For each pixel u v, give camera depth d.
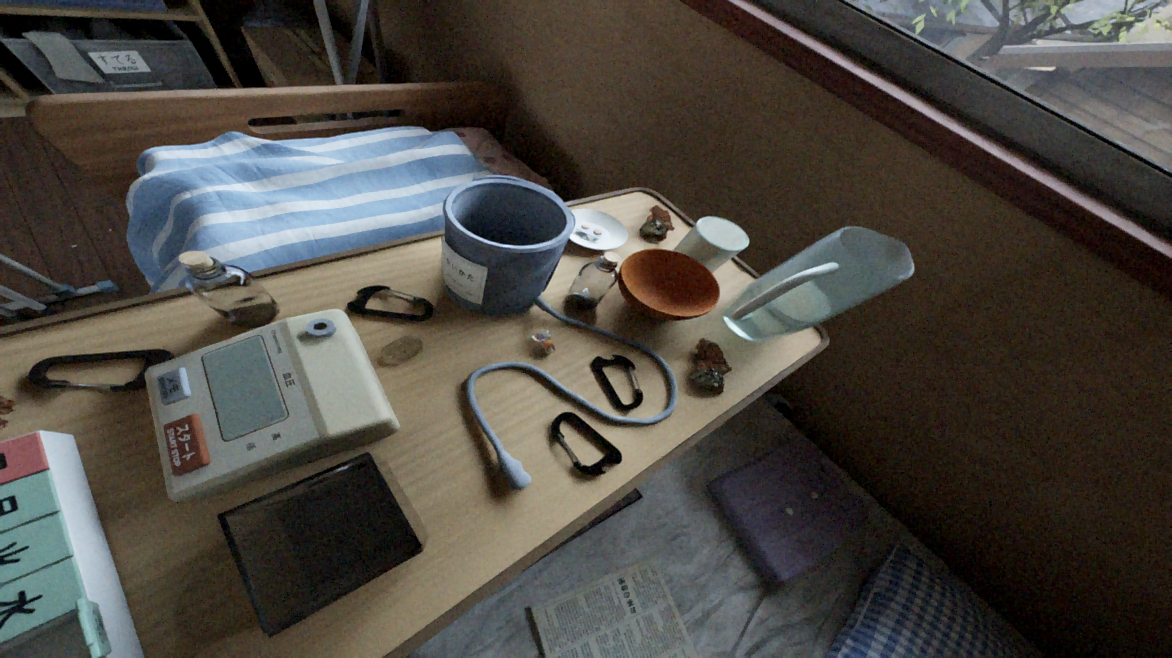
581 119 0.955
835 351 0.783
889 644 0.567
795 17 0.602
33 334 0.295
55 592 0.207
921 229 0.577
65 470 0.244
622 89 0.825
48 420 0.268
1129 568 0.610
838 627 0.643
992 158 0.475
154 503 0.257
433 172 0.814
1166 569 0.576
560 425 0.358
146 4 1.168
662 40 0.709
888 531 0.767
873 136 0.561
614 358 0.415
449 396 0.347
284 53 1.253
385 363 0.350
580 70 0.879
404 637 0.251
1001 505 0.703
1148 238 0.435
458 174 0.839
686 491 0.709
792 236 0.724
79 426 0.270
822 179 0.638
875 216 0.611
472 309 0.396
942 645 0.567
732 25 0.601
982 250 0.539
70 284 0.997
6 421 0.255
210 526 0.258
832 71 0.542
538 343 0.402
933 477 0.771
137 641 0.221
